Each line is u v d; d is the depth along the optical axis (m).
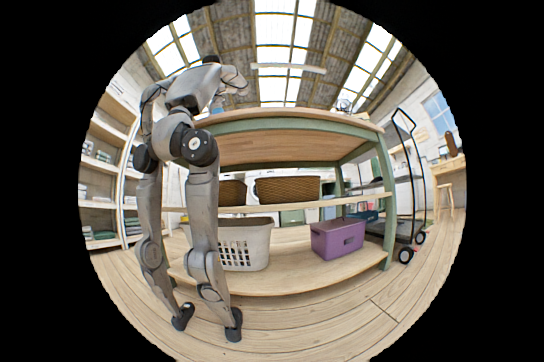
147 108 0.154
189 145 0.209
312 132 0.544
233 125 0.409
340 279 0.336
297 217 2.132
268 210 0.367
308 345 0.096
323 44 0.561
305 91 1.691
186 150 0.208
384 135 0.511
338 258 0.513
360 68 0.754
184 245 1.023
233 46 0.636
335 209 2.226
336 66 0.944
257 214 2.149
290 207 0.370
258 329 0.198
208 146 0.222
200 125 0.394
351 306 0.224
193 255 0.187
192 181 0.237
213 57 0.249
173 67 0.539
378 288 0.238
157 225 0.229
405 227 0.423
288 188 0.556
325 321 0.197
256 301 0.379
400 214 1.188
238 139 0.579
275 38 0.571
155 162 0.223
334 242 0.524
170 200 1.693
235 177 2.440
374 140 0.431
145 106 0.143
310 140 0.633
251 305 0.347
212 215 0.257
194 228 0.233
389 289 0.180
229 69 0.279
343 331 0.110
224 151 0.698
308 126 0.415
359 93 1.333
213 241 0.252
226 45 0.584
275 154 0.834
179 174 1.962
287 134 0.569
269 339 0.146
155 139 0.167
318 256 0.599
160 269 0.175
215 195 0.277
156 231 0.217
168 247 0.839
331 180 2.254
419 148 0.725
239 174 2.393
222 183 0.542
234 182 0.553
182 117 0.198
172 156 0.224
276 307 0.335
